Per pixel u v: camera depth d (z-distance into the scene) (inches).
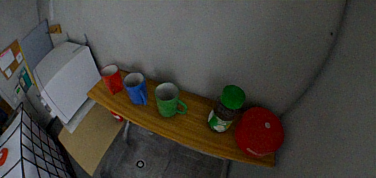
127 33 16.04
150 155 35.65
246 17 10.17
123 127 34.49
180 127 15.91
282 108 15.90
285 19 8.61
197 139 15.00
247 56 12.95
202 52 14.64
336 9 3.72
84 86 20.92
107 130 32.85
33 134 18.83
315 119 9.12
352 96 3.61
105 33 17.27
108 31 16.78
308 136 9.39
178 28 13.41
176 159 30.66
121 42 17.63
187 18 12.25
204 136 15.37
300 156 9.32
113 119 35.80
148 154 35.77
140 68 20.42
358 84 2.71
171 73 18.81
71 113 18.33
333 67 7.14
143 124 15.50
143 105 17.54
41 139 25.08
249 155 13.60
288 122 14.45
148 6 12.36
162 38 15.01
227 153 13.97
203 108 18.41
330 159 4.43
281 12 8.36
